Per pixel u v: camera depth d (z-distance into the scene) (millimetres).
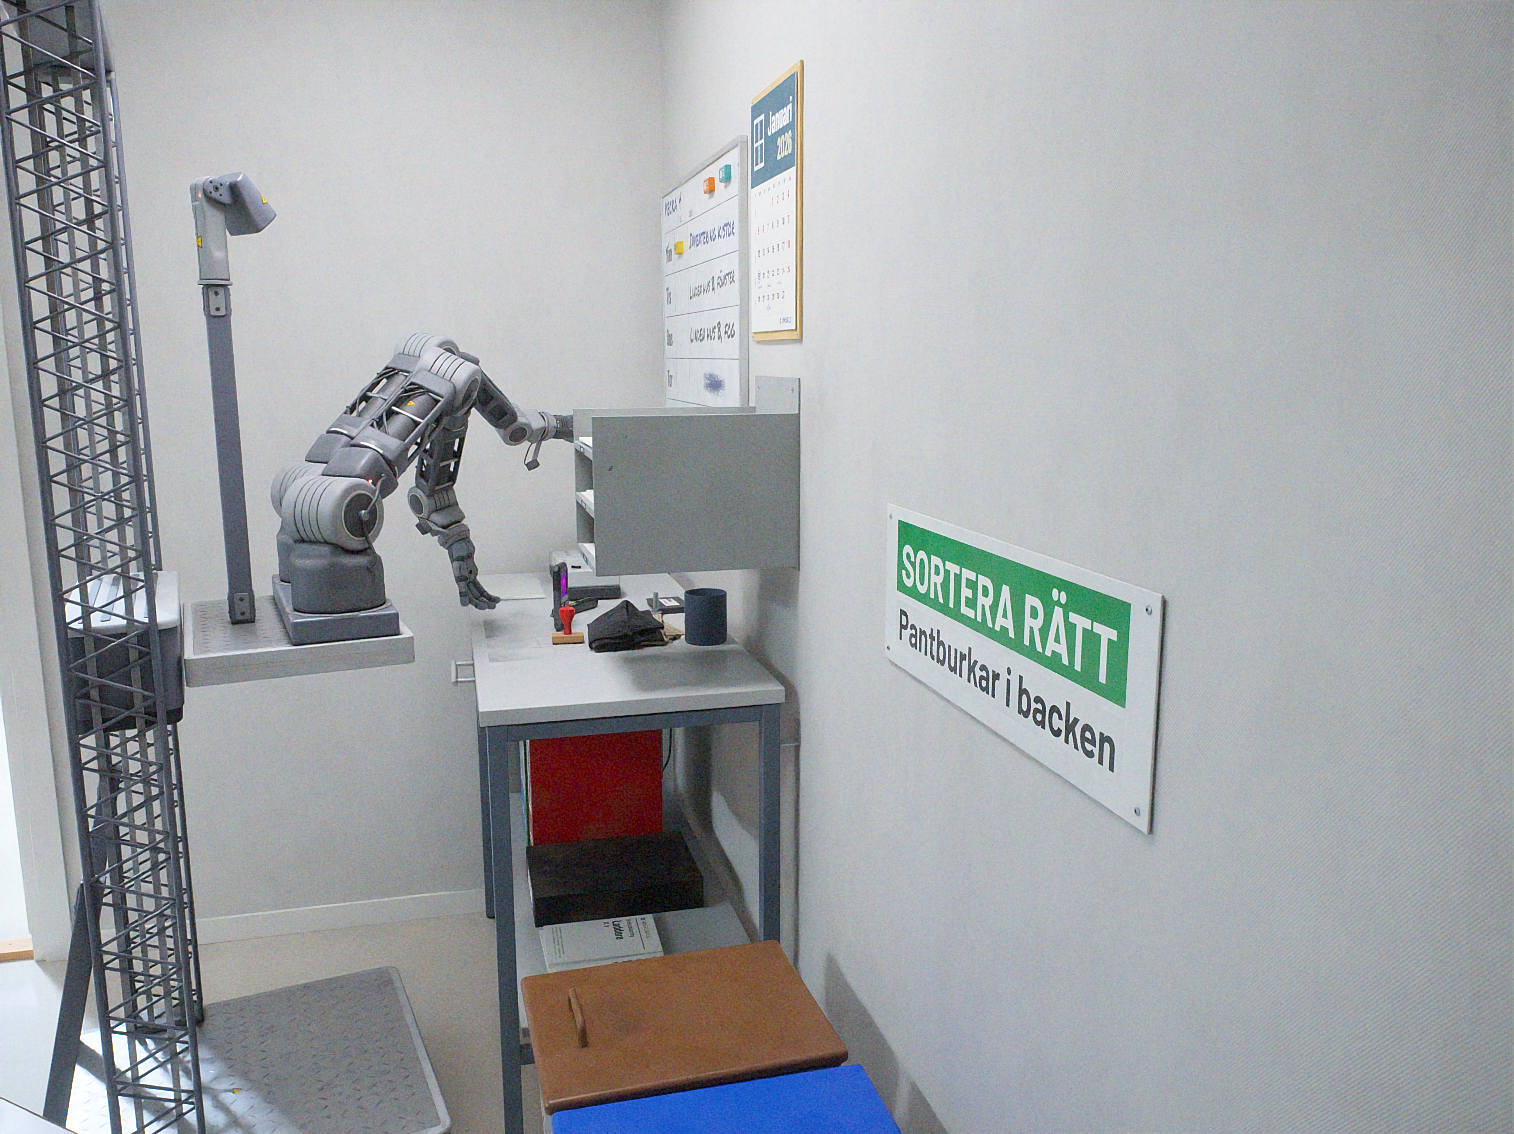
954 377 1293
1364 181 709
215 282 1838
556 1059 1520
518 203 2821
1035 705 1135
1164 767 941
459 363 2074
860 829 1675
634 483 1815
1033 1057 1187
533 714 1828
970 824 1308
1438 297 660
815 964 1928
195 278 2674
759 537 1881
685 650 2170
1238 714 848
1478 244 633
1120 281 968
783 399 1938
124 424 2036
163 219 2638
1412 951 701
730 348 2247
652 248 2918
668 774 3165
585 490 2064
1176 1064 944
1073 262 1039
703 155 2446
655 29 2831
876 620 1570
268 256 2704
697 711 1899
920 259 1369
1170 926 943
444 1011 2620
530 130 2800
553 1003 1651
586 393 2938
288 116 2666
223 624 1937
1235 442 837
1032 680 1138
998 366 1189
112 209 1539
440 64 2726
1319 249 748
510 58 2761
